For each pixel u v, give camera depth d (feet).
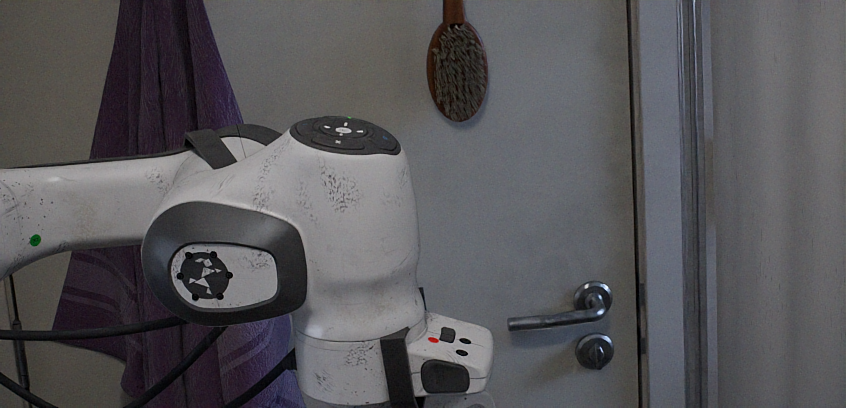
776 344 5.925
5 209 4.510
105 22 8.088
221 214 4.188
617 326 8.870
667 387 8.949
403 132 8.428
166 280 4.228
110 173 4.599
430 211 8.562
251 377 8.026
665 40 8.404
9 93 8.127
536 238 8.674
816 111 5.228
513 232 8.649
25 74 8.110
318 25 8.222
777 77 5.614
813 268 5.406
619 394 8.984
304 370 4.346
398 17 8.259
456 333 4.400
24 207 4.554
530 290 8.751
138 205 4.612
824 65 5.133
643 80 8.449
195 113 8.248
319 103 8.333
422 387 4.308
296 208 4.179
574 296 8.779
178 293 4.229
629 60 8.514
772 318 5.920
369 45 8.281
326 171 4.143
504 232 8.643
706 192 8.704
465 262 8.663
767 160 5.769
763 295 5.951
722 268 6.485
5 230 4.514
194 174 4.360
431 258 8.634
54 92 8.153
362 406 4.348
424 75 8.358
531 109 8.476
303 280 4.213
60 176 4.595
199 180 4.294
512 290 8.739
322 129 4.221
